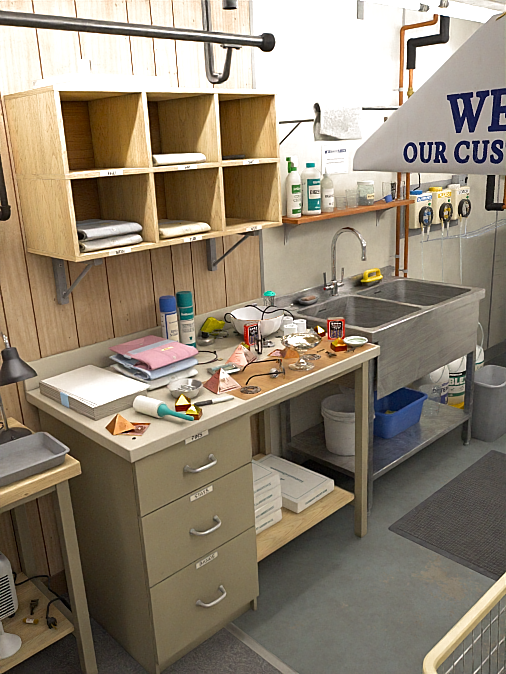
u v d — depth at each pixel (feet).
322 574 8.280
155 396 6.892
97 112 7.012
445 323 9.910
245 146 8.159
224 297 9.158
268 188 8.040
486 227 14.306
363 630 7.304
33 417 7.419
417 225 11.726
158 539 6.290
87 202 7.340
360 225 11.062
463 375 12.791
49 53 6.738
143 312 8.222
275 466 9.407
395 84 10.993
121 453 5.825
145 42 7.501
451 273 13.597
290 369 7.487
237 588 7.289
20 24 2.836
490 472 10.502
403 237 11.957
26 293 7.071
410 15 10.919
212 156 7.232
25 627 6.702
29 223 6.754
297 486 8.835
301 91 9.445
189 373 7.344
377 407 11.447
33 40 6.596
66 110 6.955
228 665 6.908
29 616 6.859
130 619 6.863
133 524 6.229
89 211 7.380
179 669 6.887
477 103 1.745
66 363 7.497
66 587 8.185
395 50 10.815
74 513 7.305
